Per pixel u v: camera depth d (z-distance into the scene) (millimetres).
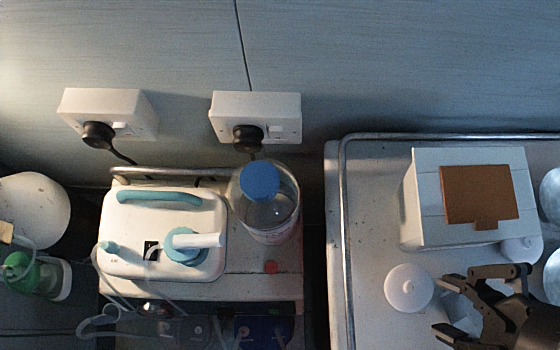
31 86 402
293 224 532
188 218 528
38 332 670
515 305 312
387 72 460
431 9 365
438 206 393
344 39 396
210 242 438
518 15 381
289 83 463
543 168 608
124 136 474
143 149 609
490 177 416
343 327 445
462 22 386
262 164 426
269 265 584
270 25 364
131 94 433
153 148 608
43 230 530
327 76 457
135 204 517
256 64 421
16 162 628
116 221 499
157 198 496
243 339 703
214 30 361
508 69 475
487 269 344
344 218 468
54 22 313
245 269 589
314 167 746
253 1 332
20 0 277
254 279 585
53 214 549
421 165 410
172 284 550
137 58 385
